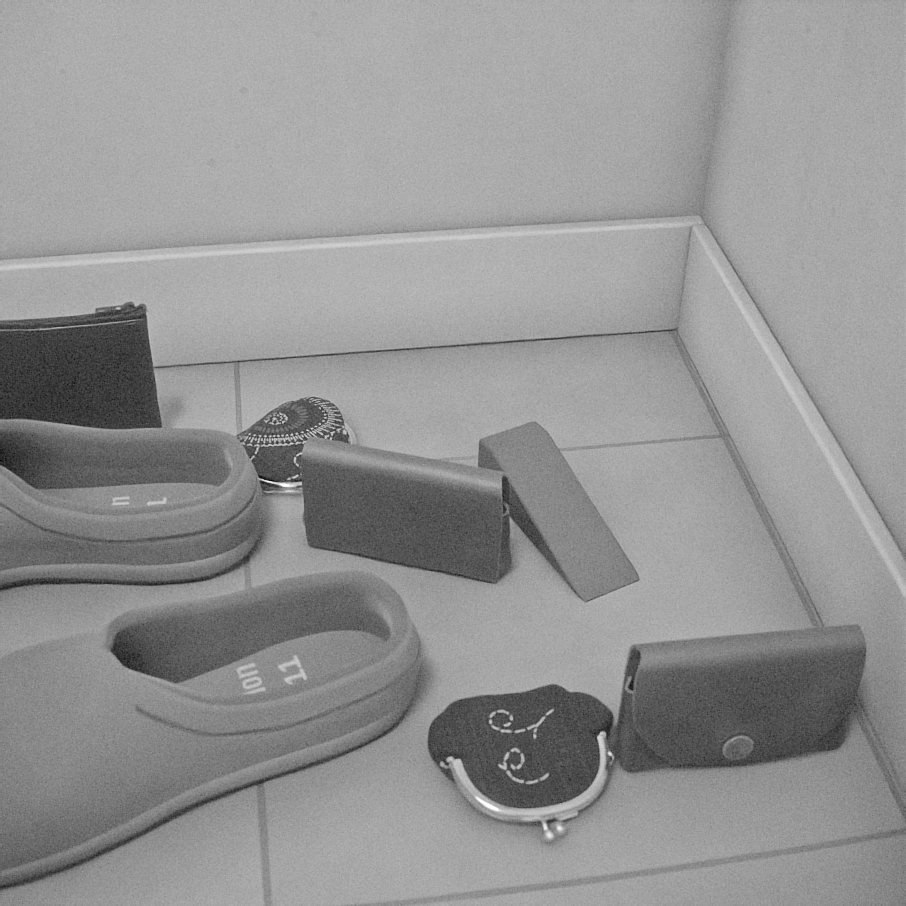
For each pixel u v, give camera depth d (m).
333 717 0.630
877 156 0.644
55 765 0.575
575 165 0.879
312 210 0.872
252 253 0.871
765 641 0.618
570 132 0.864
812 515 0.730
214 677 0.673
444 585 0.750
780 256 0.780
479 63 0.827
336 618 0.692
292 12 0.792
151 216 0.858
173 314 0.890
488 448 0.797
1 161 0.821
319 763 0.650
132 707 0.588
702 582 0.753
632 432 0.862
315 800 0.632
